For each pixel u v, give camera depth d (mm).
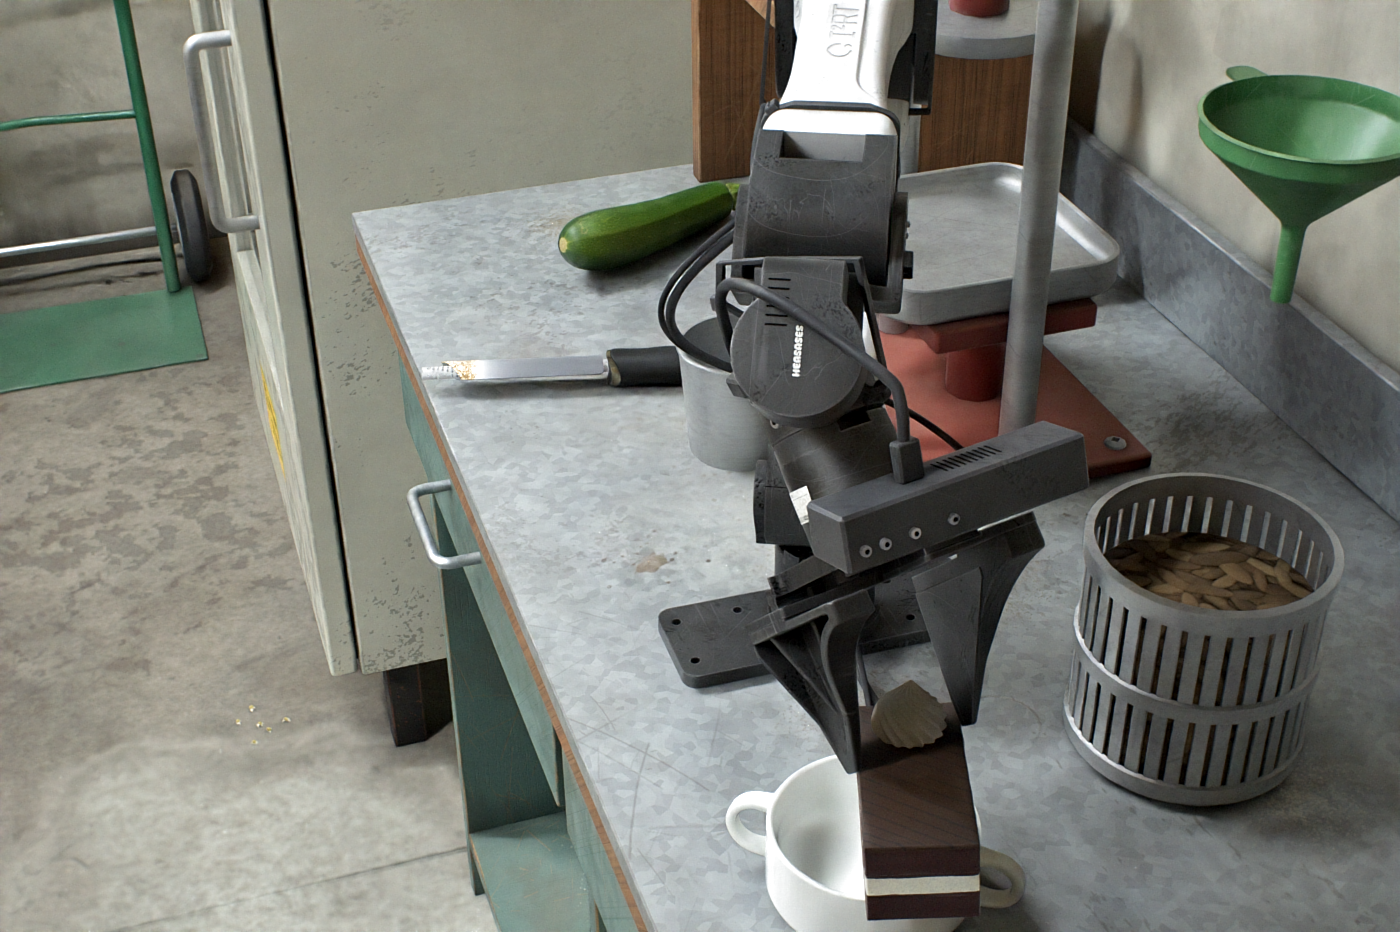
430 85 1902
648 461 1355
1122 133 1571
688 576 1240
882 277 886
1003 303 1271
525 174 1988
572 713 1127
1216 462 1349
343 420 2075
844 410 840
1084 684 1067
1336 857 1024
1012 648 1175
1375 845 1031
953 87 1522
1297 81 1117
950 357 1392
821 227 875
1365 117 1106
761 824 1048
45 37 3277
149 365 3160
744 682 1150
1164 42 1483
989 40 1198
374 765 2345
